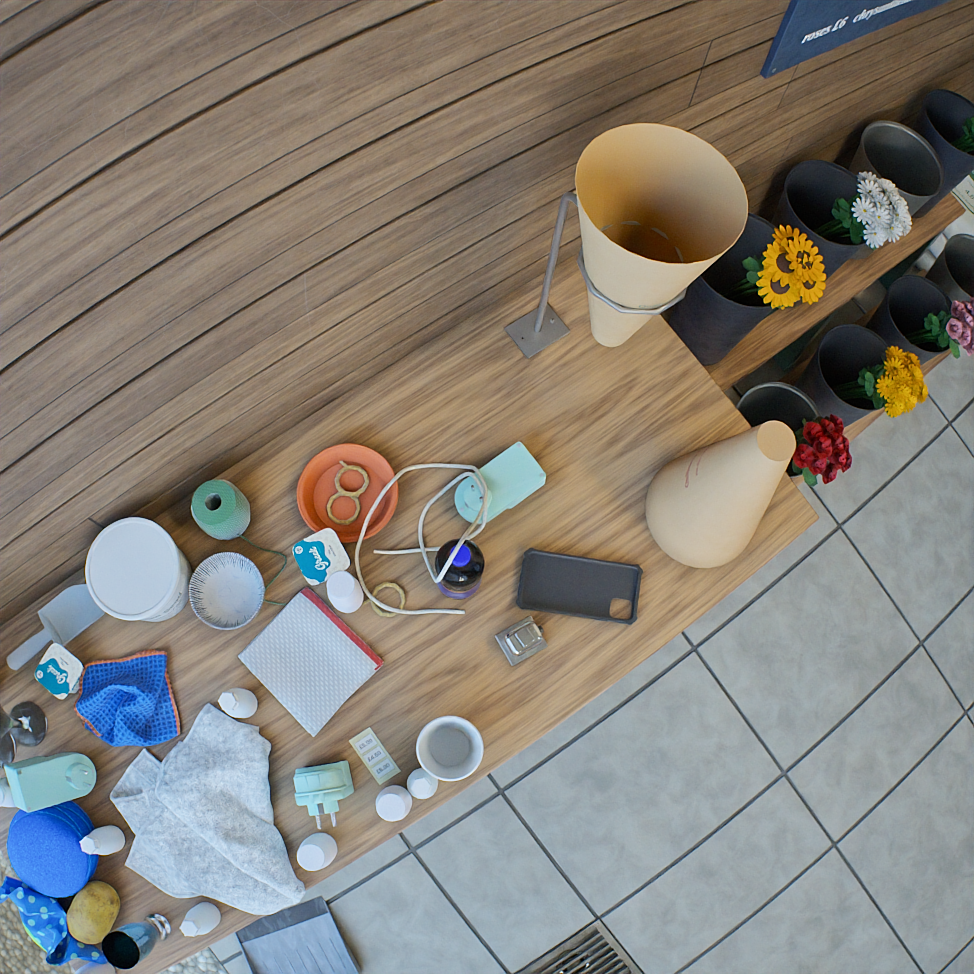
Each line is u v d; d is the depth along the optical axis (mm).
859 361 1830
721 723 1908
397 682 1096
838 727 1908
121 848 1000
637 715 1911
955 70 1660
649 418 1220
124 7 451
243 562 1114
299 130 677
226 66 559
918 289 1830
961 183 2097
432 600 1131
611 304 868
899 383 1567
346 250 895
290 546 1146
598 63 856
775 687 1937
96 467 929
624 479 1191
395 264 988
